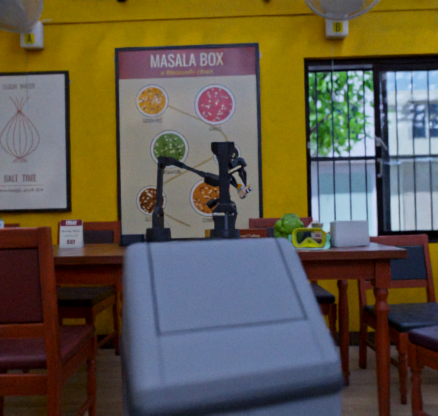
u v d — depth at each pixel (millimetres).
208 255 741
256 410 604
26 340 1415
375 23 2640
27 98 2685
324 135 5547
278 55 2657
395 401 1838
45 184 2672
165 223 2643
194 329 632
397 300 2608
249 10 2668
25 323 1202
